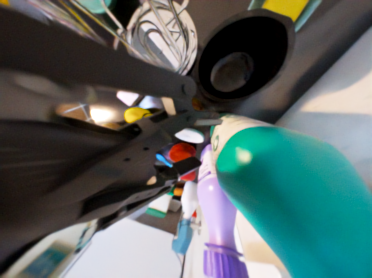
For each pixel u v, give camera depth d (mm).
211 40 108
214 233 100
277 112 193
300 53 141
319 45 133
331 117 123
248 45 125
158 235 459
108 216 60
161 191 82
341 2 112
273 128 66
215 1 131
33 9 802
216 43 118
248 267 124
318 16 120
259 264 114
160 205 456
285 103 181
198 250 326
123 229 458
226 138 90
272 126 72
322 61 141
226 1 129
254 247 154
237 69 155
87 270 341
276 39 103
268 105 189
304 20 113
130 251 398
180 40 155
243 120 100
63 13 68
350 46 128
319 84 152
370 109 96
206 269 79
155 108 249
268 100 185
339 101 121
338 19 118
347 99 115
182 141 298
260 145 52
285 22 88
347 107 112
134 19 147
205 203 132
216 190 128
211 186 135
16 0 731
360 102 104
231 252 84
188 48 158
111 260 369
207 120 59
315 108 144
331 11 116
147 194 57
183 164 102
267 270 104
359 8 111
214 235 99
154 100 237
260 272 110
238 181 60
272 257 127
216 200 120
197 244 350
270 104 188
